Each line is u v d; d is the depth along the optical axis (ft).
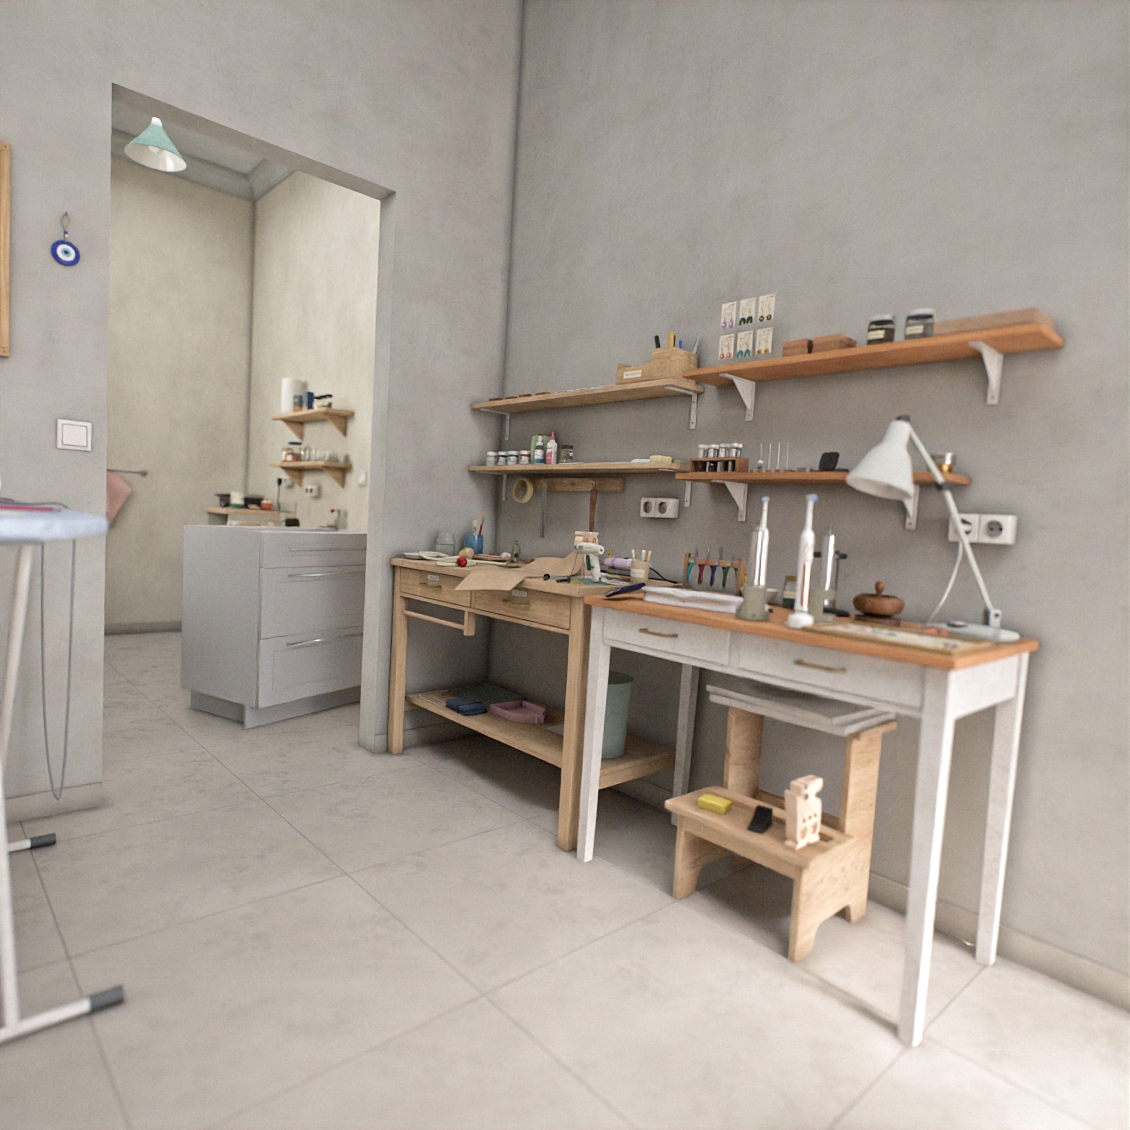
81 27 6.598
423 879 6.175
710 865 6.739
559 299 9.219
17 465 6.579
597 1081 4.067
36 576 6.749
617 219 8.471
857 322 6.358
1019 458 5.444
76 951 4.939
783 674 5.150
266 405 16.569
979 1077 4.269
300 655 10.324
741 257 7.229
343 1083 3.947
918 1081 4.209
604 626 6.456
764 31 7.027
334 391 13.984
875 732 5.634
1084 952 5.158
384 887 6.007
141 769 8.259
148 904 5.555
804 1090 4.090
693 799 6.139
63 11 6.501
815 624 5.123
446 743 9.823
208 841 6.628
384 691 9.290
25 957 4.845
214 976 4.766
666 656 5.953
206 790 7.776
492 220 9.726
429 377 9.308
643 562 7.262
